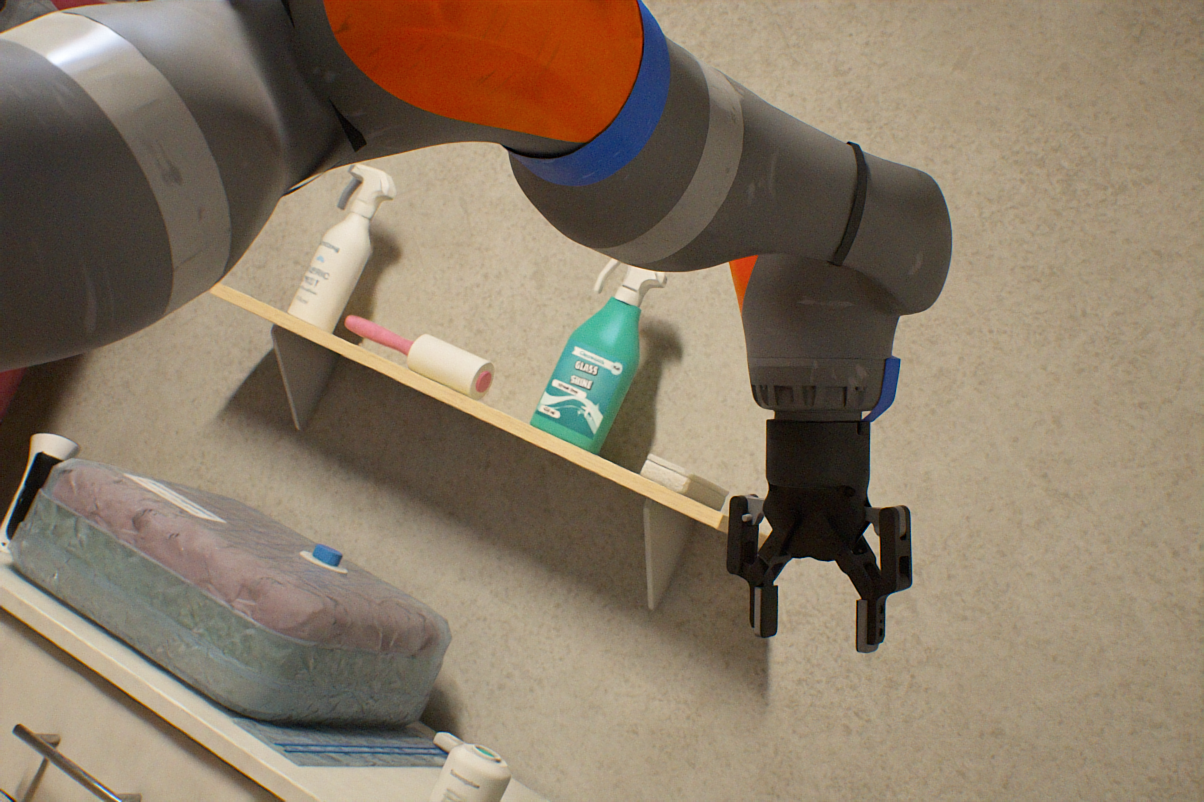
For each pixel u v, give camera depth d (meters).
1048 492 1.568
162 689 1.433
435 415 1.921
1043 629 1.536
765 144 0.870
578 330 1.718
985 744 1.532
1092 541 1.537
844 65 1.797
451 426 1.907
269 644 1.456
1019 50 1.707
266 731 1.453
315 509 1.964
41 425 2.215
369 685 1.610
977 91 1.716
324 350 1.976
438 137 0.728
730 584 1.693
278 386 2.043
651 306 1.827
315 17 0.683
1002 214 1.666
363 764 1.495
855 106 1.777
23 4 1.859
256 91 0.618
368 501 1.932
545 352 1.875
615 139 0.757
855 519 0.998
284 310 2.072
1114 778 1.472
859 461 1.002
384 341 1.820
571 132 0.736
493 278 1.937
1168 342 1.555
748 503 1.062
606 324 1.709
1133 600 1.506
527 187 0.840
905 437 1.649
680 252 0.873
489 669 1.796
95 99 0.557
